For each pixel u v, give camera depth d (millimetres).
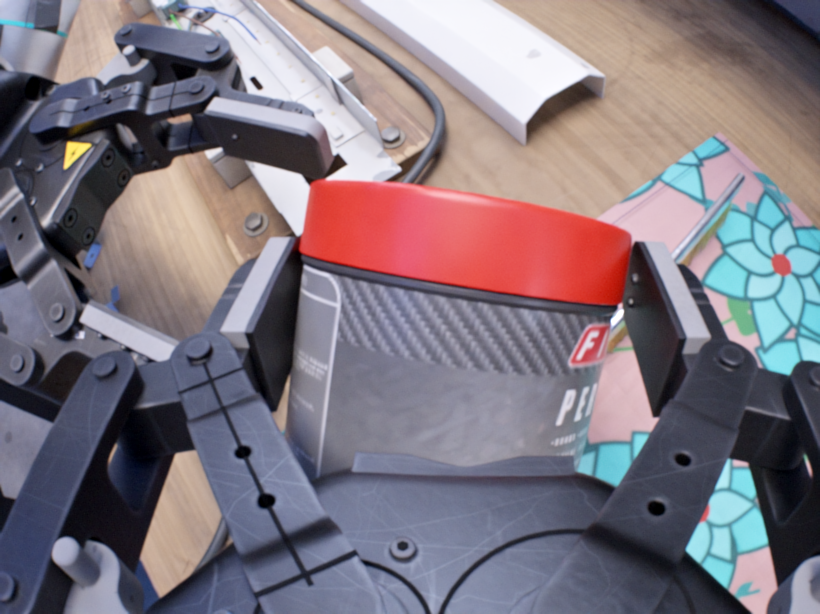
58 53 286
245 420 76
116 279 372
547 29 408
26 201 137
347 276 105
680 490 62
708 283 301
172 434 97
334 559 55
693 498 61
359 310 104
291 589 53
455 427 101
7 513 461
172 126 172
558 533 65
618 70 380
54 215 141
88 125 148
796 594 57
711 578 58
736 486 252
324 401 110
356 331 105
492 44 359
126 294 365
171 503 298
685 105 358
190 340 98
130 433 94
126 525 83
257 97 156
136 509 89
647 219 324
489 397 101
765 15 393
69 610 60
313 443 113
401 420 102
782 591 61
